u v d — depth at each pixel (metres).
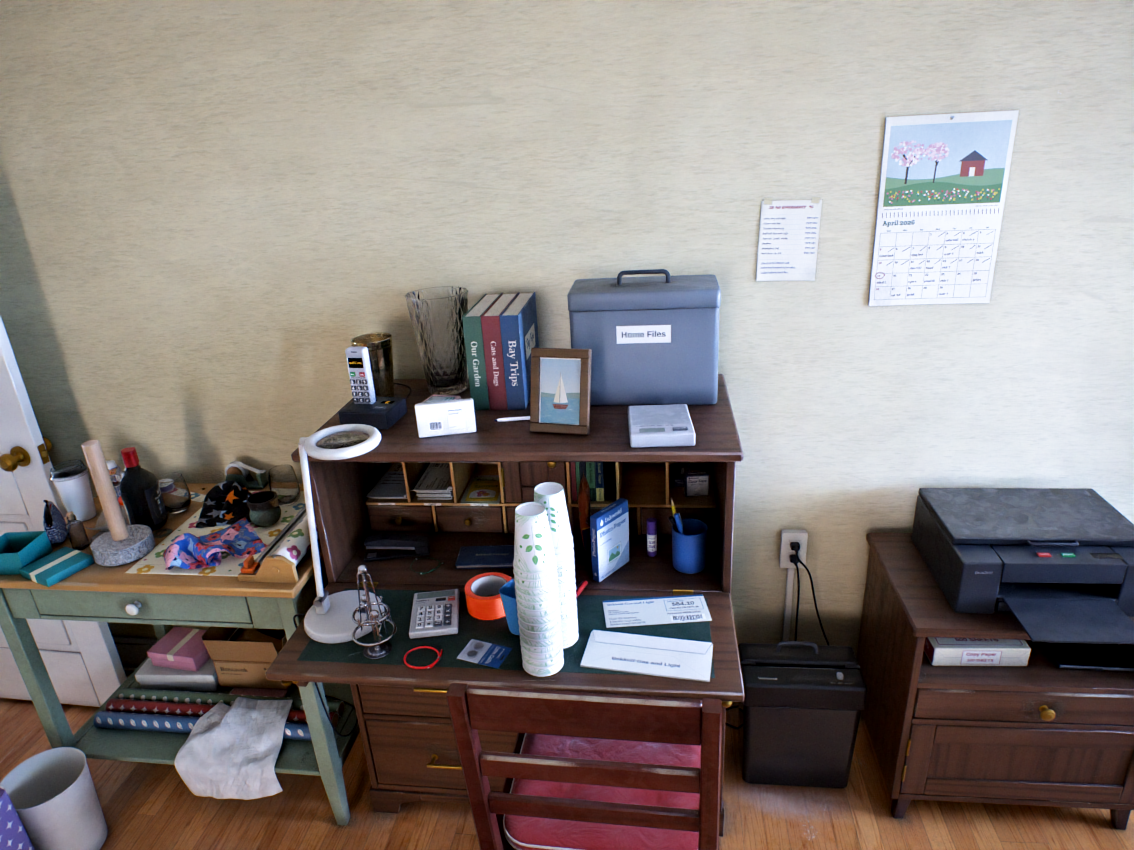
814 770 1.972
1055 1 1.533
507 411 1.740
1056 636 1.509
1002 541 1.665
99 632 2.302
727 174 1.752
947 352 1.843
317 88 1.798
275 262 1.985
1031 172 1.663
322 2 1.722
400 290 1.969
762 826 1.899
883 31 1.597
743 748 1.987
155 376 2.169
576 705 1.108
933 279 1.778
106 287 2.079
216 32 1.778
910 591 1.759
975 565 1.619
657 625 1.510
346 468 1.801
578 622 1.536
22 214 2.027
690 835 1.343
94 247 2.037
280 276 1.998
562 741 1.572
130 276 2.056
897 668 1.796
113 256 2.040
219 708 2.083
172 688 2.228
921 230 1.739
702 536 1.641
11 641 1.876
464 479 1.950
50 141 1.937
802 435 1.977
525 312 1.749
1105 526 1.678
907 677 1.722
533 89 1.736
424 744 1.898
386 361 1.820
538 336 1.968
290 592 1.674
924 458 1.957
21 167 1.975
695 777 1.145
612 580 1.670
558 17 1.671
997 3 1.549
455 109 1.776
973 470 1.951
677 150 1.746
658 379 1.688
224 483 2.079
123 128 1.898
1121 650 1.739
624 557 1.718
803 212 1.761
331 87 1.793
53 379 2.220
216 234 1.976
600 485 1.823
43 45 1.843
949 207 1.712
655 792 1.434
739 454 1.450
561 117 1.752
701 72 1.676
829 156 1.708
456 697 1.128
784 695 1.877
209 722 2.041
